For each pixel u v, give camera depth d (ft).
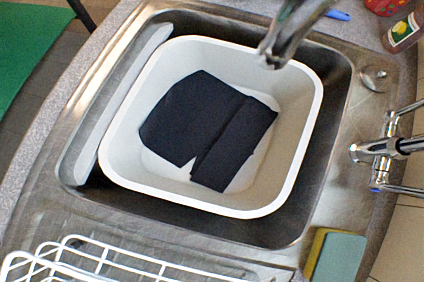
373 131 1.131
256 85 1.648
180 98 1.682
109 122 1.215
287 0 0.335
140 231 0.984
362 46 1.238
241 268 0.989
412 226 0.902
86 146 1.184
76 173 1.153
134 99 1.223
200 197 1.216
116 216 0.991
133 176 1.252
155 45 1.322
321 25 1.264
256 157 1.634
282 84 1.525
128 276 0.957
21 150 1.033
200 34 1.438
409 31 1.042
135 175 1.295
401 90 1.204
